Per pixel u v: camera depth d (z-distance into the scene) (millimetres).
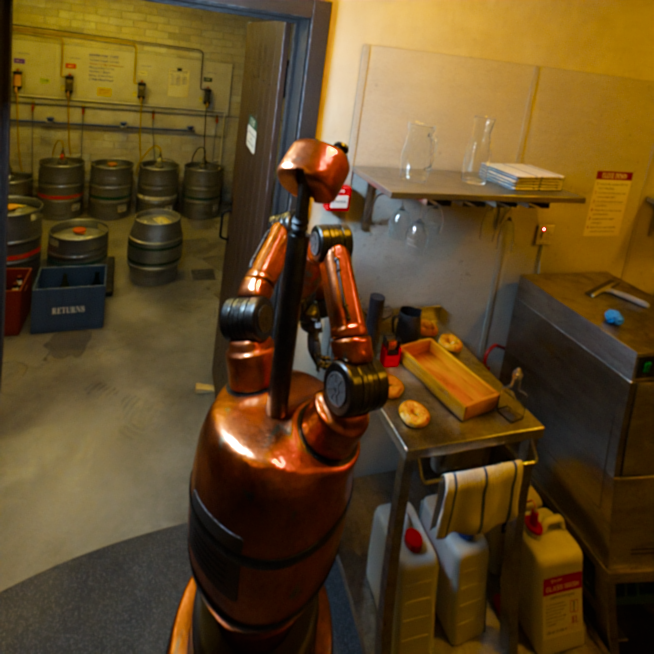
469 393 1574
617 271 2312
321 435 1097
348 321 1130
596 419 1708
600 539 1712
